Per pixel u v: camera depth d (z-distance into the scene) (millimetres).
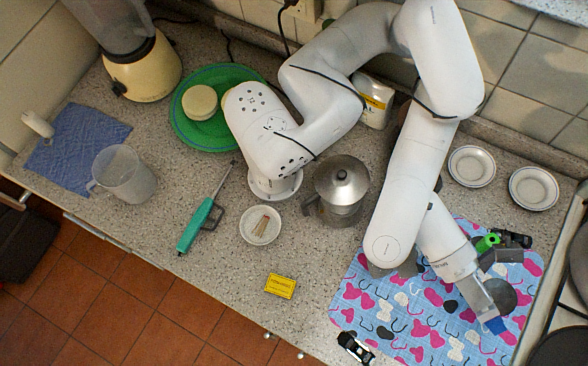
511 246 720
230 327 1739
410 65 923
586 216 896
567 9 651
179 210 988
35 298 1845
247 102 708
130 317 1784
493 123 940
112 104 1108
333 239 936
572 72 731
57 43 1054
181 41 1164
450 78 631
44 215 1849
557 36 688
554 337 815
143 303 1801
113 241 1256
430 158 710
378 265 701
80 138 1077
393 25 695
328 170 811
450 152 988
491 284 869
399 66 944
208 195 996
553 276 898
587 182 914
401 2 789
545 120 860
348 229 942
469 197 946
